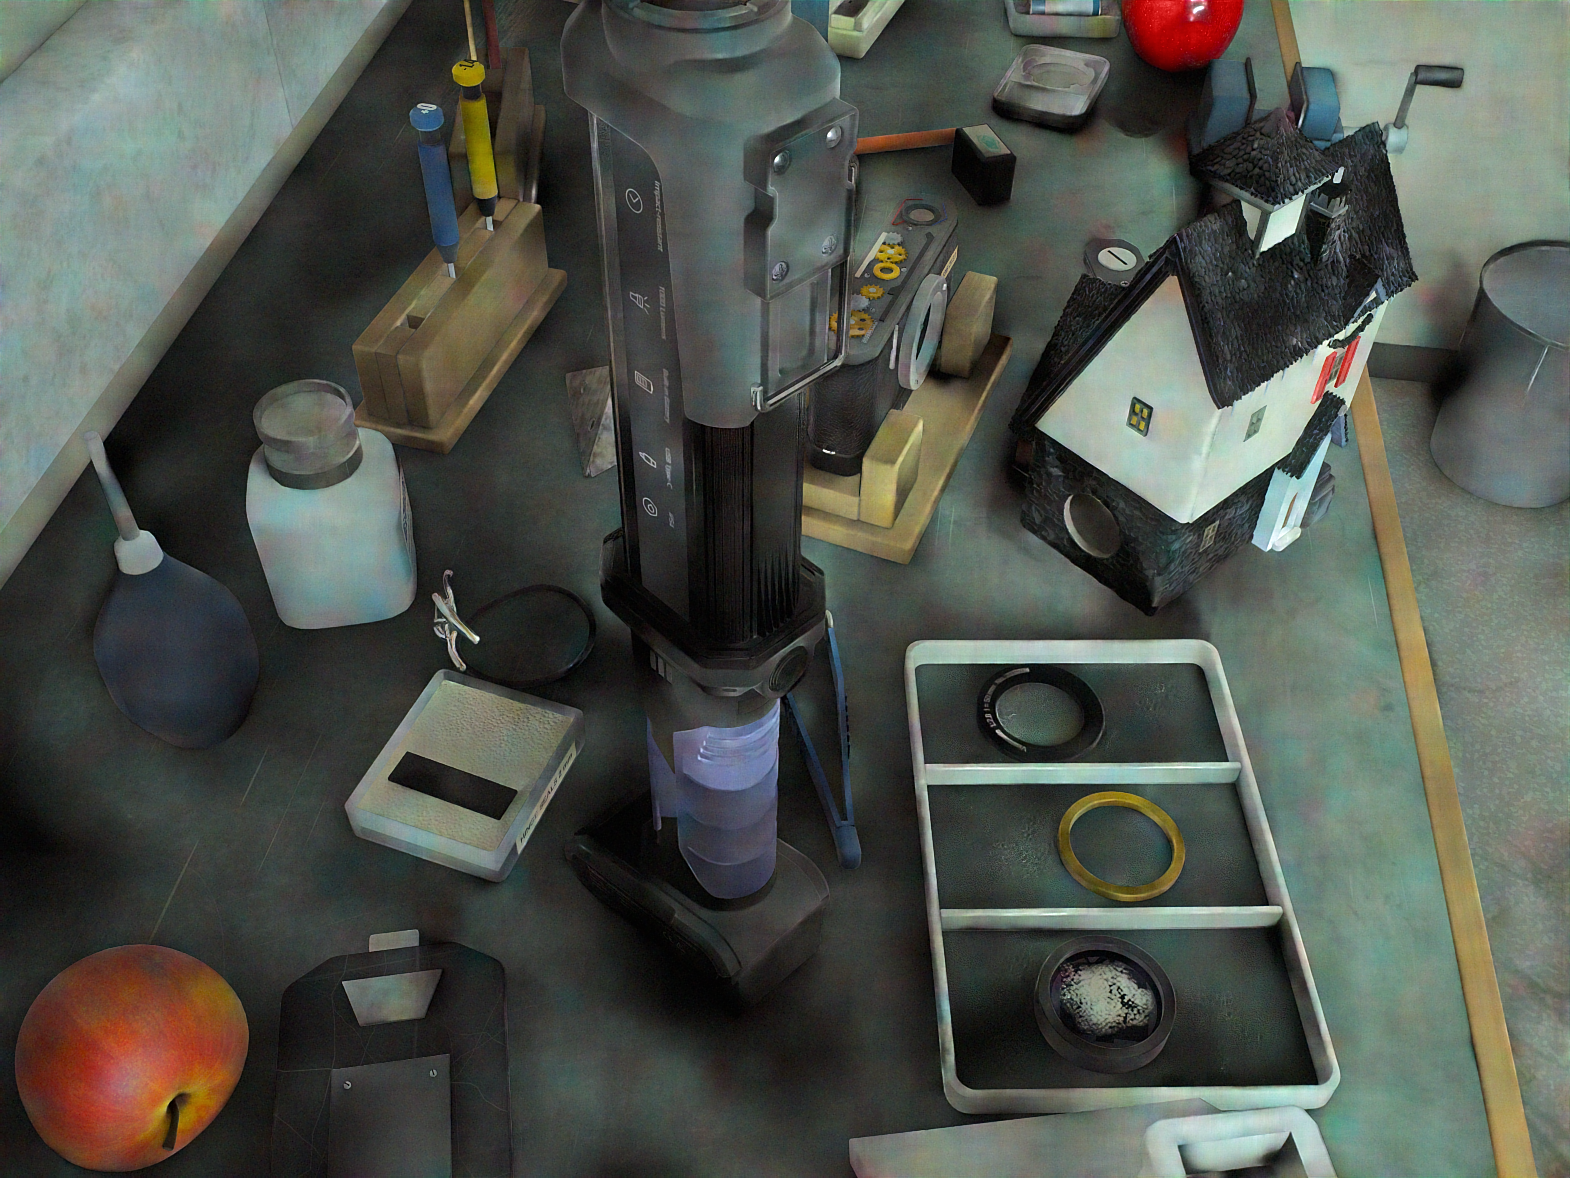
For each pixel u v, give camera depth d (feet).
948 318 2.413
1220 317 1.832
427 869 1.849
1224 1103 1.631
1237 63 3.011
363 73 3.240
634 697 2.047
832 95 0.994
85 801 1.907
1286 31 3.474
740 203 0.993
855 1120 1.639
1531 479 6.435
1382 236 2.000
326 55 2.711
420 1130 1.493
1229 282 1.836
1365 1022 1.733
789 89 0.965
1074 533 2.220
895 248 2.259
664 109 0.965
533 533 2.264
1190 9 3.156
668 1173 1.594
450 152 2.708
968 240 2.841
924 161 3.036
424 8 3.460
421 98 3.170
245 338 2.582
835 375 2.114
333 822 1.894
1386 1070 1.692
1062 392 2.078
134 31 2.131
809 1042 1.701
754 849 1.591
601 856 1.763
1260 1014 1.719
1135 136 3.126
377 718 2.011
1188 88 3.275
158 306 2.228
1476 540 6.419
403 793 1.869
